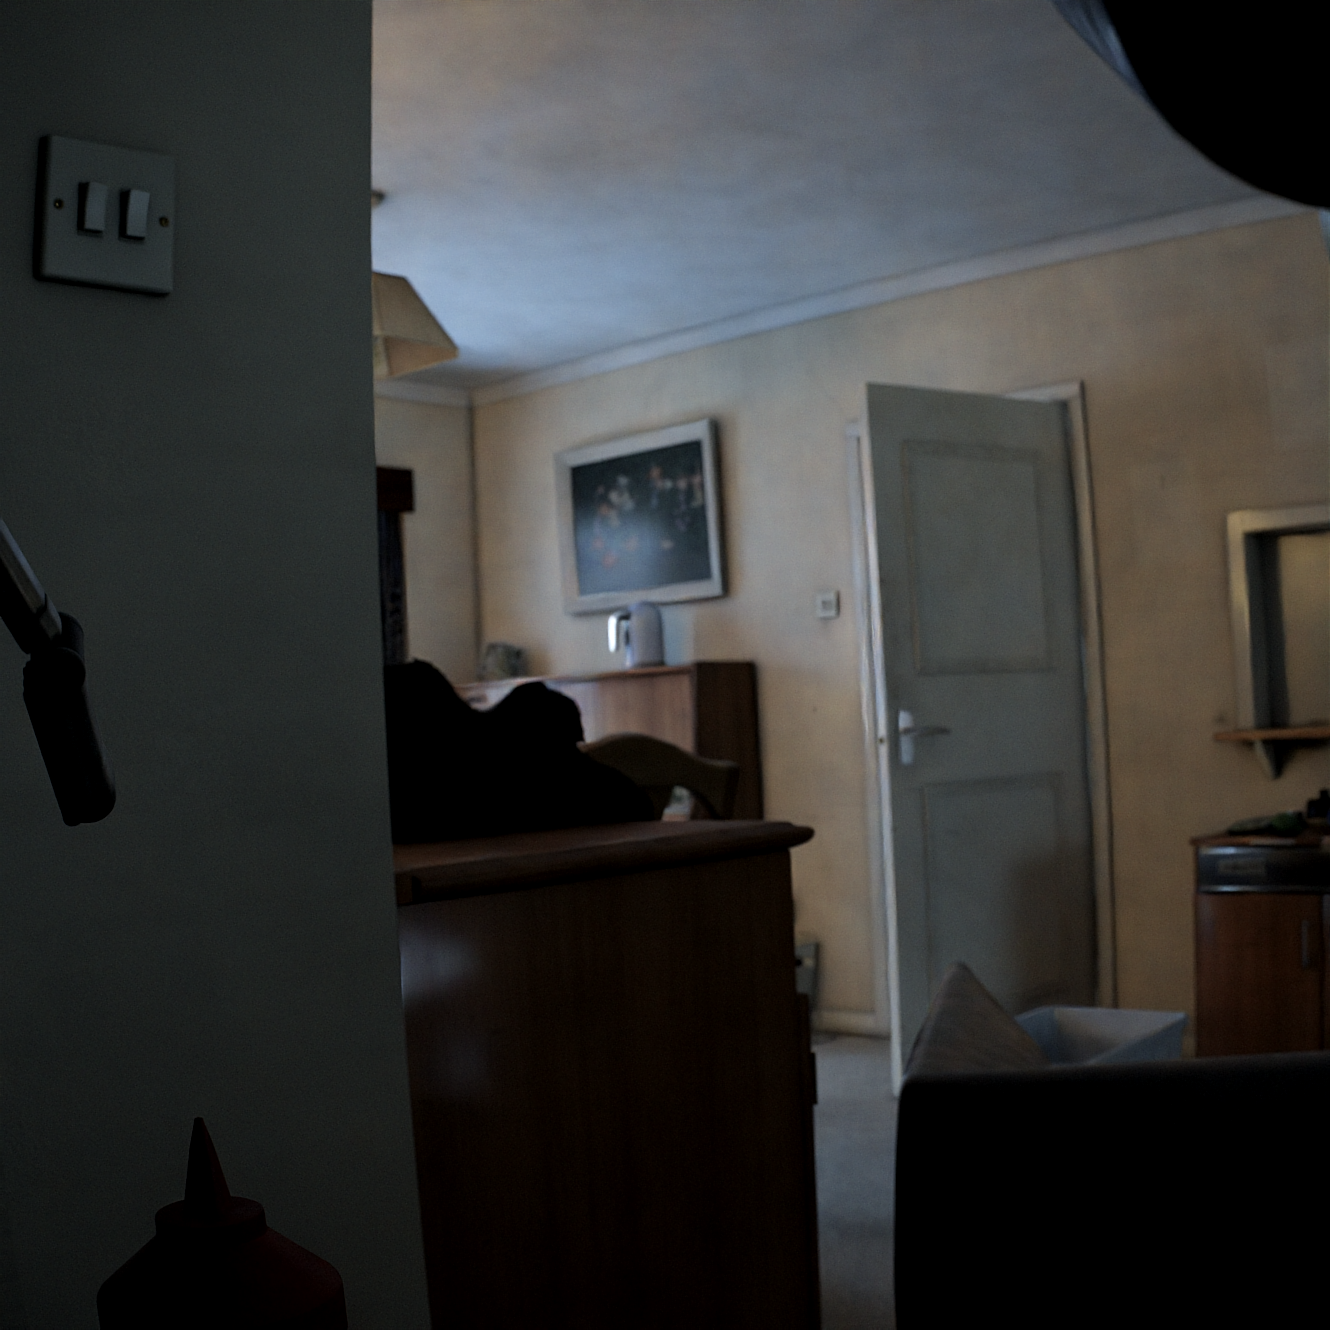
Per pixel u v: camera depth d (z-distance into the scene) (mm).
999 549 4451
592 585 5922
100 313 808
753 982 1331
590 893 1188
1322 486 4086
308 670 912
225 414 872
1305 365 4098
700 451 5534
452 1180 1069
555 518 6070
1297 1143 1318
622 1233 1195
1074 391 4576
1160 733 4447
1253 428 4215
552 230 4312
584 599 5946
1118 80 3309
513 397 6215
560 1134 1151
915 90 3382
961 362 4850
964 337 4838
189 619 850
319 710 917
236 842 868
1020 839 4454
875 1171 3538
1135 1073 1366
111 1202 788
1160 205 4221
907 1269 1400
